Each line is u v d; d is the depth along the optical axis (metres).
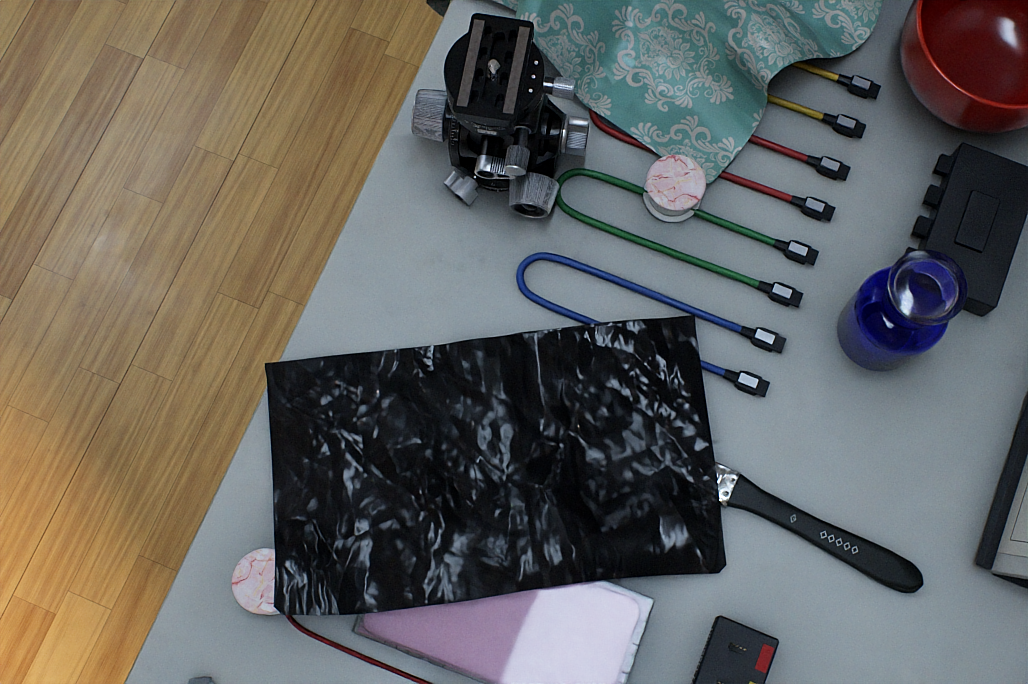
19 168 1.728
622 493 0.744
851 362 0.780
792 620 0.739
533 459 0.758
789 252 0.792
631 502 0.740
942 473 0.761
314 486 0.756
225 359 1.656
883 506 0.756
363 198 0.809
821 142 0.818
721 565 0.743
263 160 1.729
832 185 0.810
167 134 1.740
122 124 1.744
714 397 0.774
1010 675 0.731
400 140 0.820
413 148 0.818
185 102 1.752
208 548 0.752
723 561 0.743
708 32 0.796
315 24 1.783
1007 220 0.778
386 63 1.767
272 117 1.746
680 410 0.760
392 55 1.770
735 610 0.741
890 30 0.839
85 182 1.722
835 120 0.815
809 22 0.834
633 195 0.809
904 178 0.811
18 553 1.591
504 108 0.688
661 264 0.797
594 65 0.819
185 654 0.736
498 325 0.787
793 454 0.765
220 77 1.762
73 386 1.647
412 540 0.731
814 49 0.789
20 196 1.717
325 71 1.764
